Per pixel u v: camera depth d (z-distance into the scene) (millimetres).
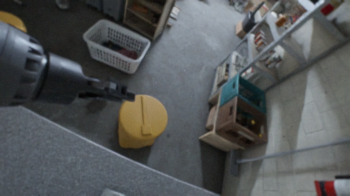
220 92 1628
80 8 1706
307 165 819
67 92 189
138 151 1231
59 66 178
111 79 219
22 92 145
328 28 910
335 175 608
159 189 376
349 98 773
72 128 1085
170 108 1589
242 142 1300
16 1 1339
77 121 1125
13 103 145
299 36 1419
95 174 330
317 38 1189
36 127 318
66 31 1464
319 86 985
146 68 1709
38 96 167
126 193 339
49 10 1490
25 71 138
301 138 936
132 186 352
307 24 1383
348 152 667
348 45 907
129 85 1501
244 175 1230
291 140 997
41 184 275
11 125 296
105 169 344
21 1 1382
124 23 1908
